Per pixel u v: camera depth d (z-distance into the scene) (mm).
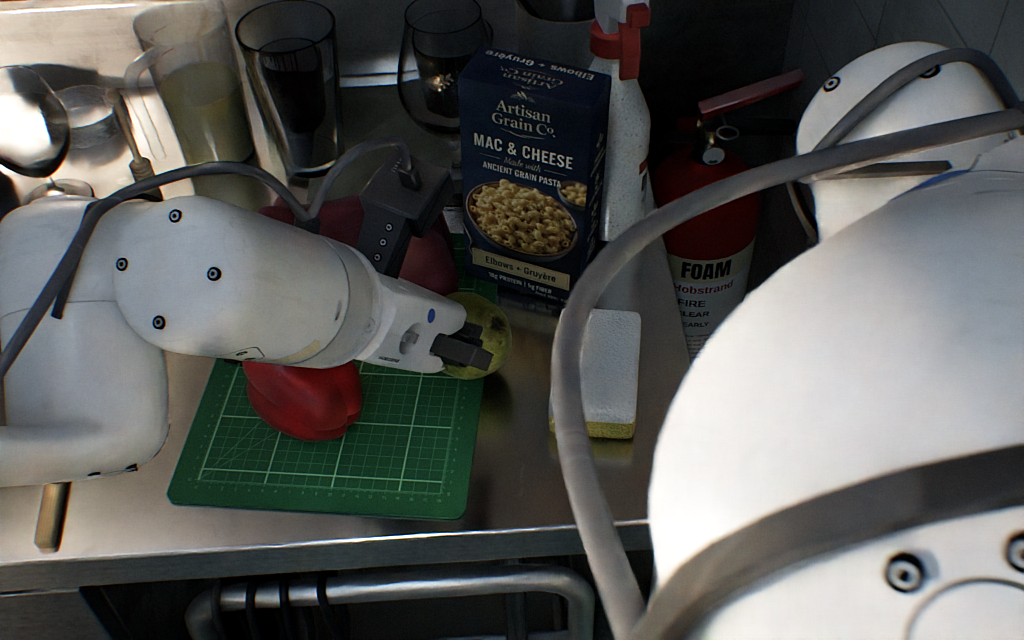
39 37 1087
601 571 157
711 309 1361
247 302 478
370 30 1103
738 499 115
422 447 801
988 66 400
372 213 643
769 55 1284
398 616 1460
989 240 116
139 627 893
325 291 540
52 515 762
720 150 1223
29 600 784
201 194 1014
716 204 256
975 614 101
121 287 485
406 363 634
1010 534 99
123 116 965
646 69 1288
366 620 1458
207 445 807
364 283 584
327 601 821
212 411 830
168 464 800
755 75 1304
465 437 806
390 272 649
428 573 833
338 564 772
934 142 267
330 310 548
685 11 1232
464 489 774
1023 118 271
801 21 1209
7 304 503
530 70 773
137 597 893
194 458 799
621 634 147
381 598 828
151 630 922
